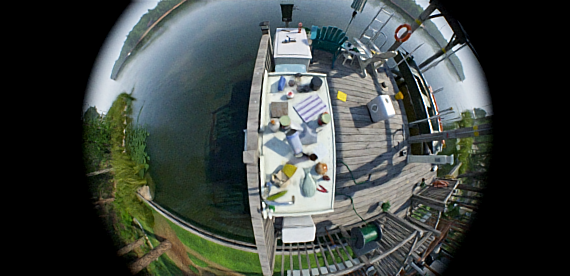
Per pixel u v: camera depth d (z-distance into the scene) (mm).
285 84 860
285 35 1346
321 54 1966
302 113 815
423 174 1548
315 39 1381
